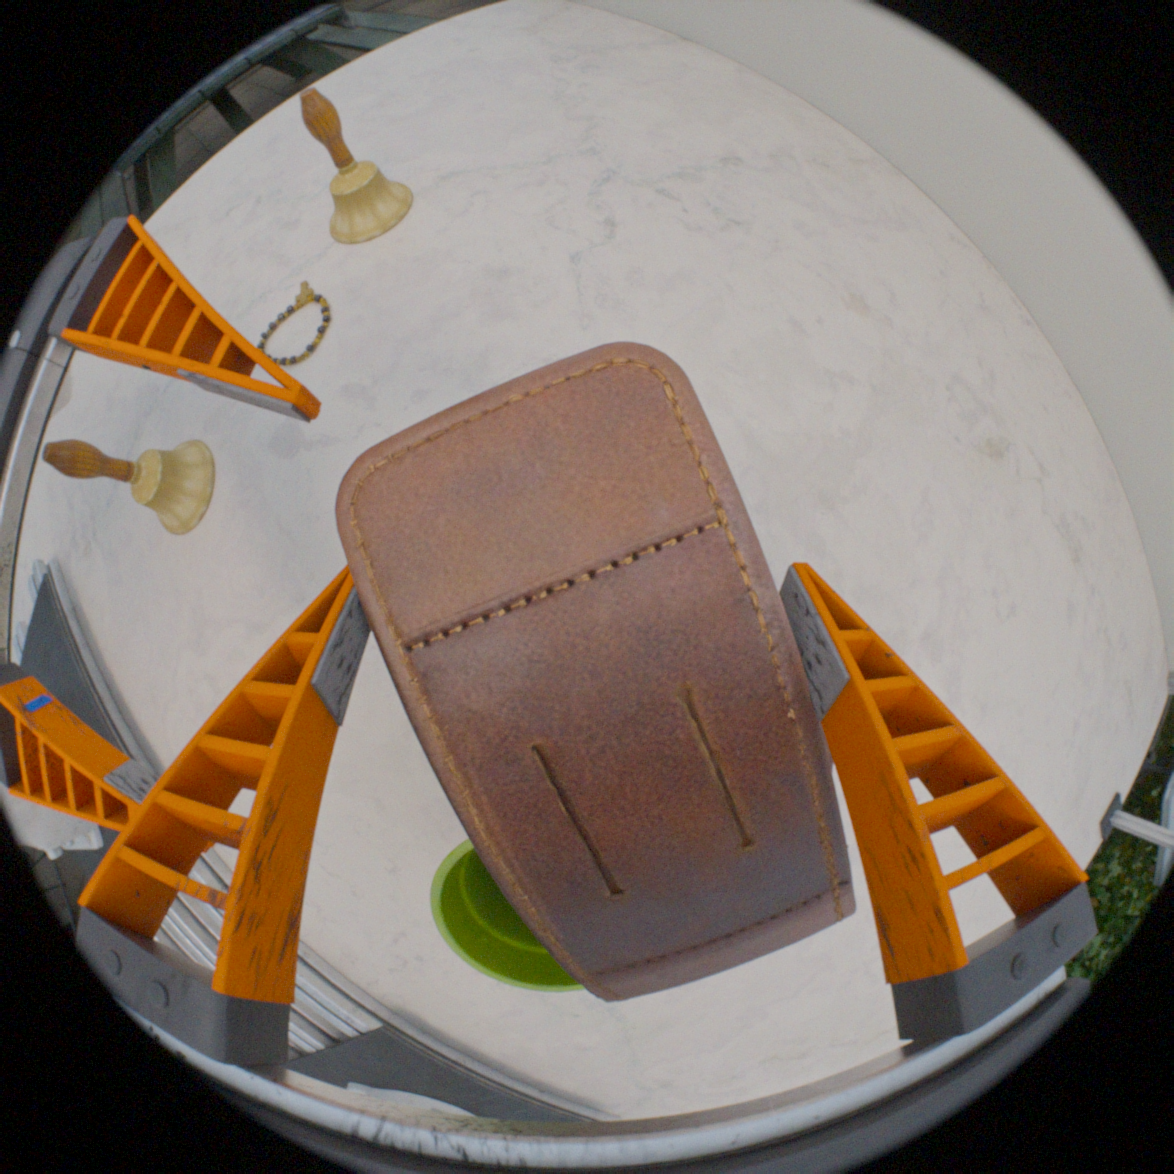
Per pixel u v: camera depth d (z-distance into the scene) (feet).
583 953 0.316
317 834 0.955
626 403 0.294
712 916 0.312
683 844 0.308
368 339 0.982
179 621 0.940
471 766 0.305
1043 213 0.715
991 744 1.061
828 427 1.040
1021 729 1.071
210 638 0.947
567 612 0.301
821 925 0.315
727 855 0.309
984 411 1.076
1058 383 1.113
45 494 0.888
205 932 0.848
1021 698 1.071
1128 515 1.138
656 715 0.303
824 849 0.309
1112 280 0.638
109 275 0.179
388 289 0.986
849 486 1.040
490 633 0.301
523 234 1.007
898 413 1.054
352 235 0.954
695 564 0.299
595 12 1.046
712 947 0.315
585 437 0.295
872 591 1.039
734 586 0.300
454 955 0.967
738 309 1.033
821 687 0.287
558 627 0.301
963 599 1.057
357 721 0.969
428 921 0.966
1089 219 0.551
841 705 0.265
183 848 0.171
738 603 0.300
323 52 1.765
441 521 0.298
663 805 0.307
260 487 0.962
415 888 0.967
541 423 0.295
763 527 1.025
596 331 1.012
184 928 0.781
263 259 0.963
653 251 1.024
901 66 0.630
